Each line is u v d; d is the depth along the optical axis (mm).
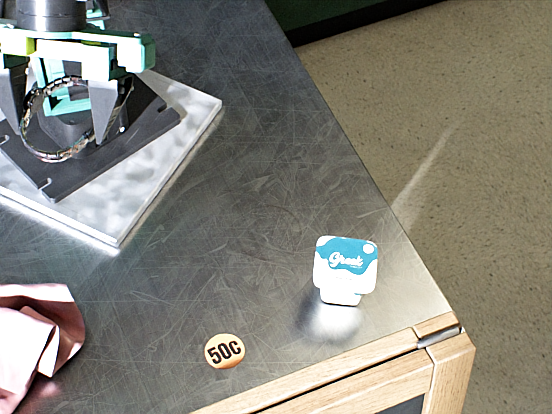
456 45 2615
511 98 2523
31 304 1139
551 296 2224
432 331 1083
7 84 942
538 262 2270
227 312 1169
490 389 2103
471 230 2311
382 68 2568
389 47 2606
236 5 1431
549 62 2589
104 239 1209
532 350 2153
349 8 2527
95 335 1150
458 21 2660
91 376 1123
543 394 2100
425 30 2641
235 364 1133
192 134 1288
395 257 1214
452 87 2539
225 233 1227
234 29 1407
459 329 1088
